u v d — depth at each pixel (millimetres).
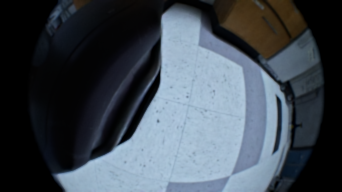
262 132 320
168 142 246
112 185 138
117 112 88
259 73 456
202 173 224
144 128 247
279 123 390
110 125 80
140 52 57
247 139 291
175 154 237
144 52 62
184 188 193
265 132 325
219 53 400
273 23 130
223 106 314
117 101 79
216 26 399
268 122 351
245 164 250
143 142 233
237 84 363
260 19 171
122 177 170
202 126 279
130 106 96
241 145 279
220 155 255
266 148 294
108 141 77
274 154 290
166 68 317
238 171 235
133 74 88
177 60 335
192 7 581
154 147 234
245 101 346
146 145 232
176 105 285
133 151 217
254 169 240
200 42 397
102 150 70
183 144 252
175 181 202
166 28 391
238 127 300
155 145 237
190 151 247
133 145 223
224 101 321
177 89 301
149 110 265
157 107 272
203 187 200
